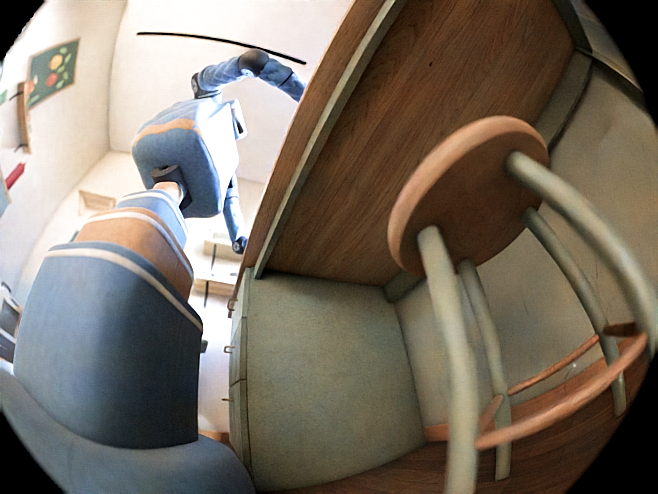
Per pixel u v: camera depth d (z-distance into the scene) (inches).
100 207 52.00
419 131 17.12
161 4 31.88
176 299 12.71
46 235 35.10
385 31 9.44
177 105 24.08
